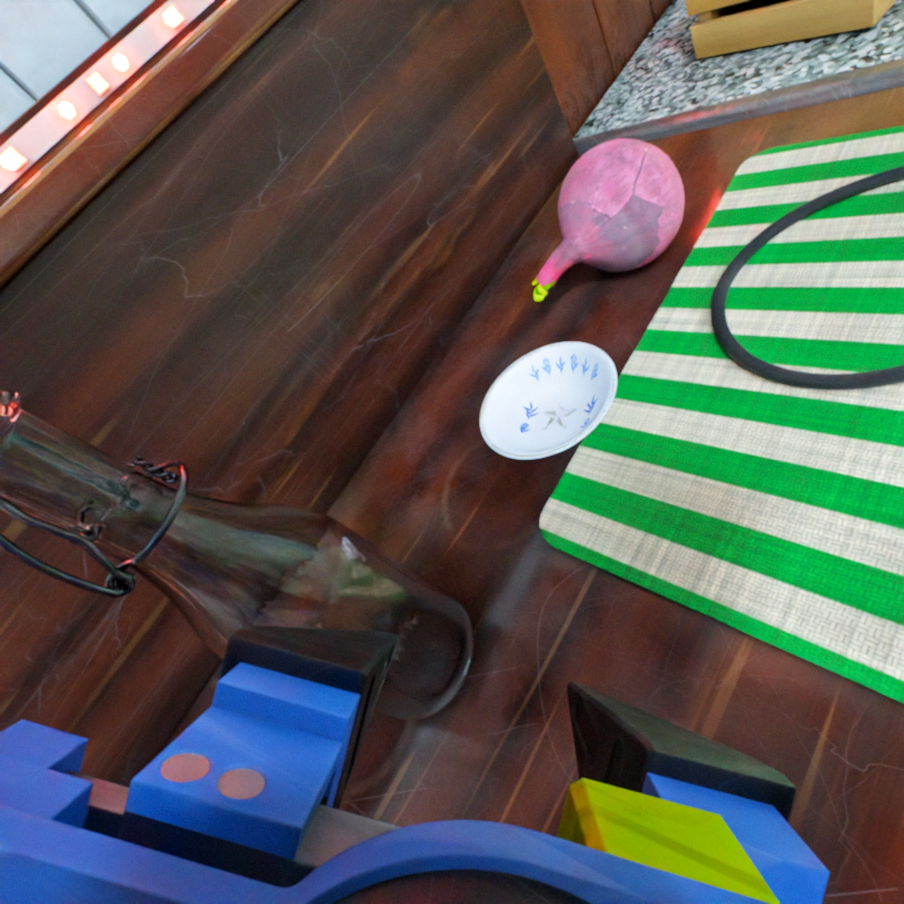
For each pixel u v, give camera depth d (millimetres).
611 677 192
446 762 207
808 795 145
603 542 222
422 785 207
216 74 231
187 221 246
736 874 58
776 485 196
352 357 327
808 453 196
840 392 202
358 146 296
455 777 202
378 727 233
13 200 195
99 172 210
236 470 293
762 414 215
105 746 279
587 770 112
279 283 284
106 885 53
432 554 273
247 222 265
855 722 149
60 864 53
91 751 274
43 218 201
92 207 220
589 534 227
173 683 297
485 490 278
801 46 341
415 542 285
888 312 209
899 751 140
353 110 289
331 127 283
